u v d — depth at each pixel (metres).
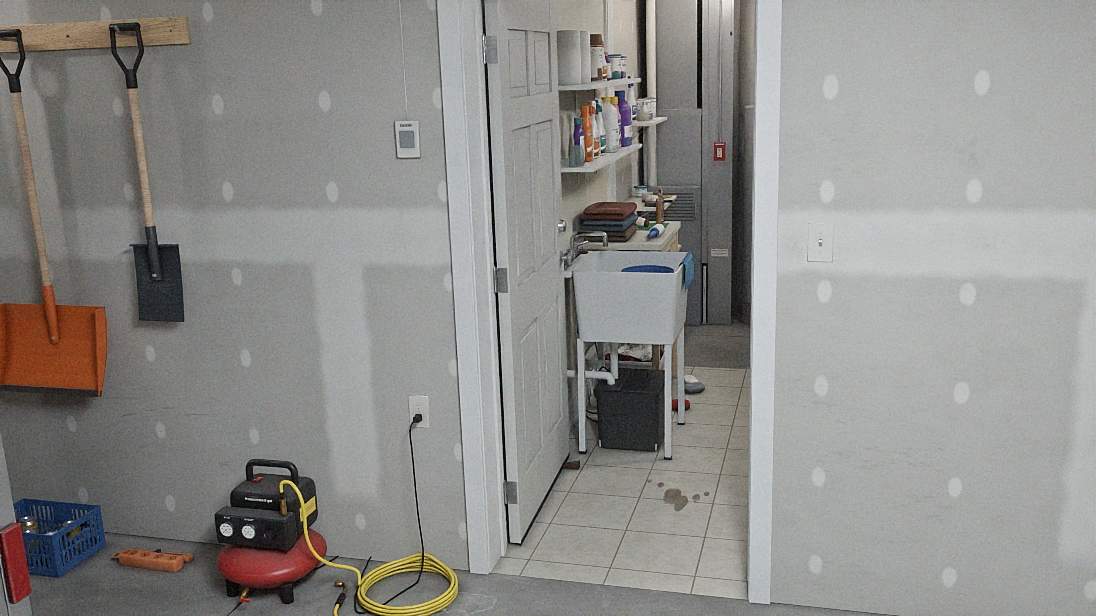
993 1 2.747
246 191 3.503
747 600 3.358
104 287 3.760
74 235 3.741
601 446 4.725
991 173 2.851
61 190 3.709
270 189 3.476
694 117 6.583
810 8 2.875
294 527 3.423
